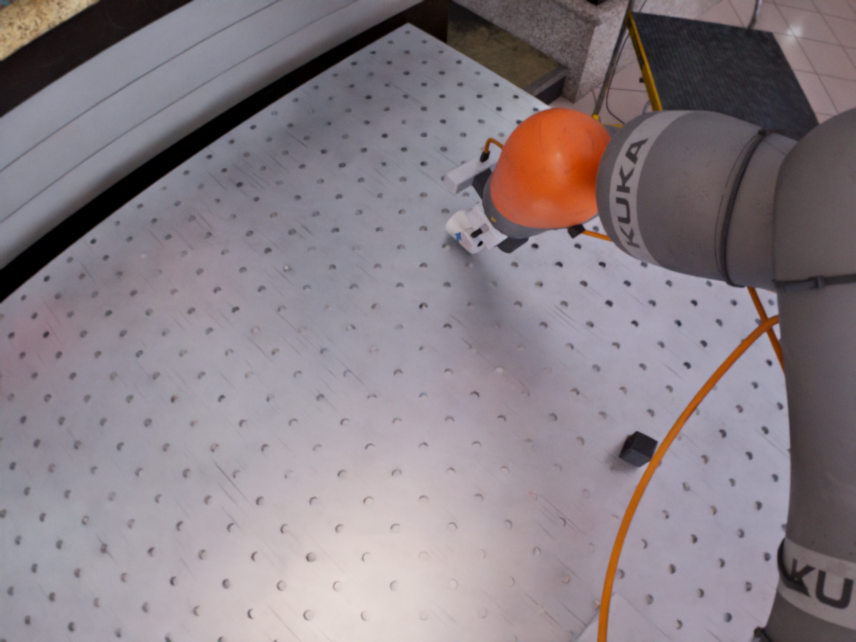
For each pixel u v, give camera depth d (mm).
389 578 670
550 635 642
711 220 381
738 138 374
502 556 685
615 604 651
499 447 748
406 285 856
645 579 672
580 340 821
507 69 2009
